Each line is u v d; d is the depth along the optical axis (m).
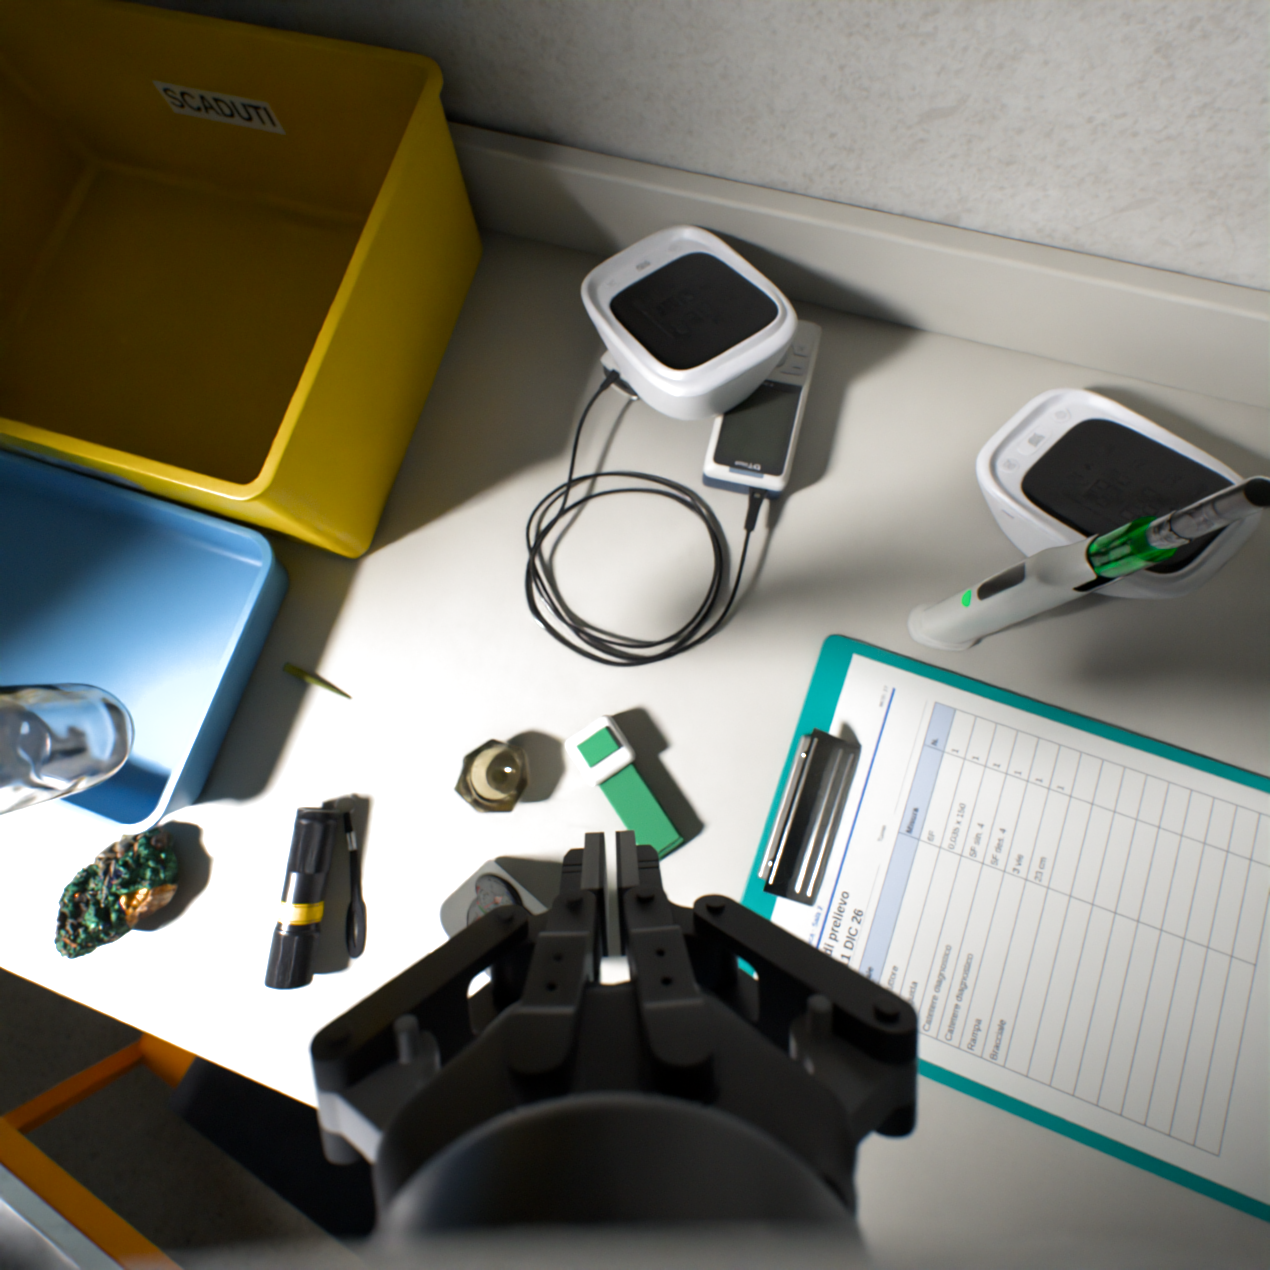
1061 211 0.359
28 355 0.499
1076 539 0.369
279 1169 0.906
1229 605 0.395
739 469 0.406
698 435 0.445
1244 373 0.395
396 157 0.351
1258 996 0.351
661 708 0.411
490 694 0.422
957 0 0.286
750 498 0.415
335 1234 0.885
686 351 0.366
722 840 0.393
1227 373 0.399
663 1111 0.083
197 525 0.424
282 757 0.425
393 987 0.145
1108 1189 0.344
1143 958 0.359
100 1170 1.223
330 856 0.398
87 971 0.409
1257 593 0.395
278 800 0.420
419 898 0.401
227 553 0.454
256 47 0.383
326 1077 0.126
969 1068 0.356
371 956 0.397
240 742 0.430
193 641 0.444
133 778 0.429
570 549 0.437
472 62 0.388
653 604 0.425
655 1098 0.086
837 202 0.398
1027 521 0.381
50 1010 1.287
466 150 0.424
